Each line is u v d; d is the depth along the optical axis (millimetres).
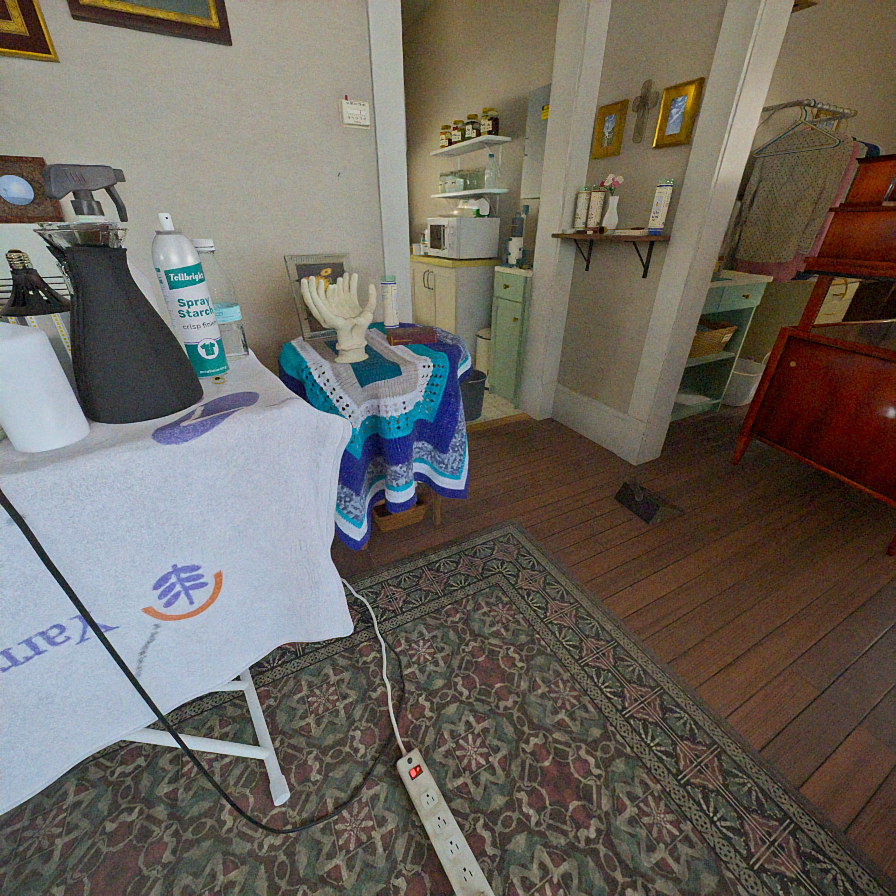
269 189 1465
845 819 864
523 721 1027
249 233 1493
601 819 859
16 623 449
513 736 997
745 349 3167
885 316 3721
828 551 1569
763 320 3018
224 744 875
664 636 1246
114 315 488
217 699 1074
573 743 984
